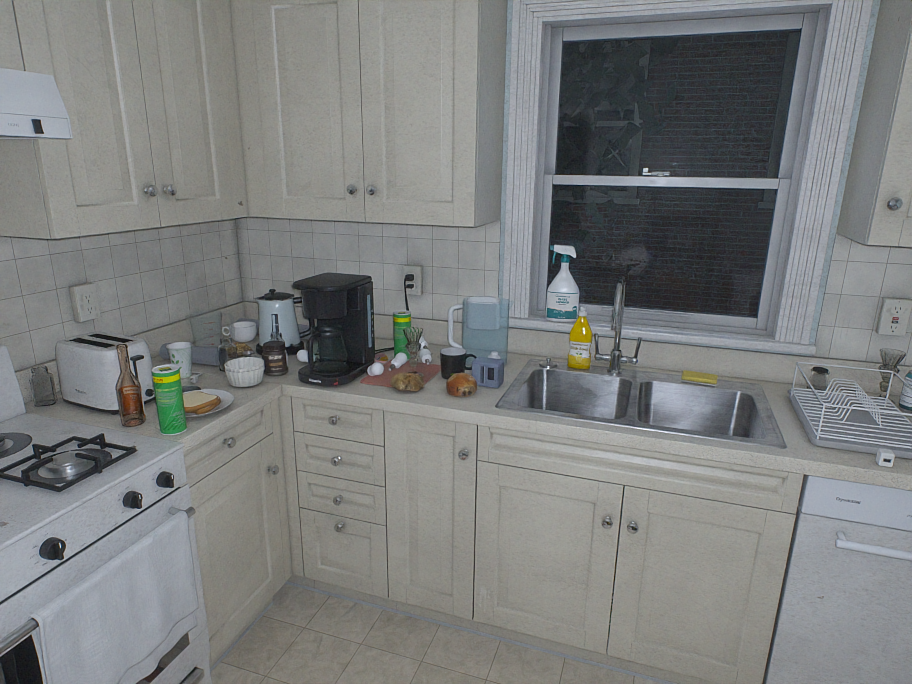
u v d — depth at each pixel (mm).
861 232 1657
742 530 1675
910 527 1506
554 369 2159
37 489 1321
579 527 1831
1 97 1255
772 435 1642
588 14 1965
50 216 1498
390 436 1965
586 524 1825
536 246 2276
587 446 1751
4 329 1731
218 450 1815
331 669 1992
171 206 1853
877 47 1695
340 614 2236
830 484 1541
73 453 1444
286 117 2057
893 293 1890
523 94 2085
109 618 1303
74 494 1303
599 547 1826
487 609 2026
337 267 2514
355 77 1936
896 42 1546
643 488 1732
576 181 2176
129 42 1653
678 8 1879
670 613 1809
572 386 2148
